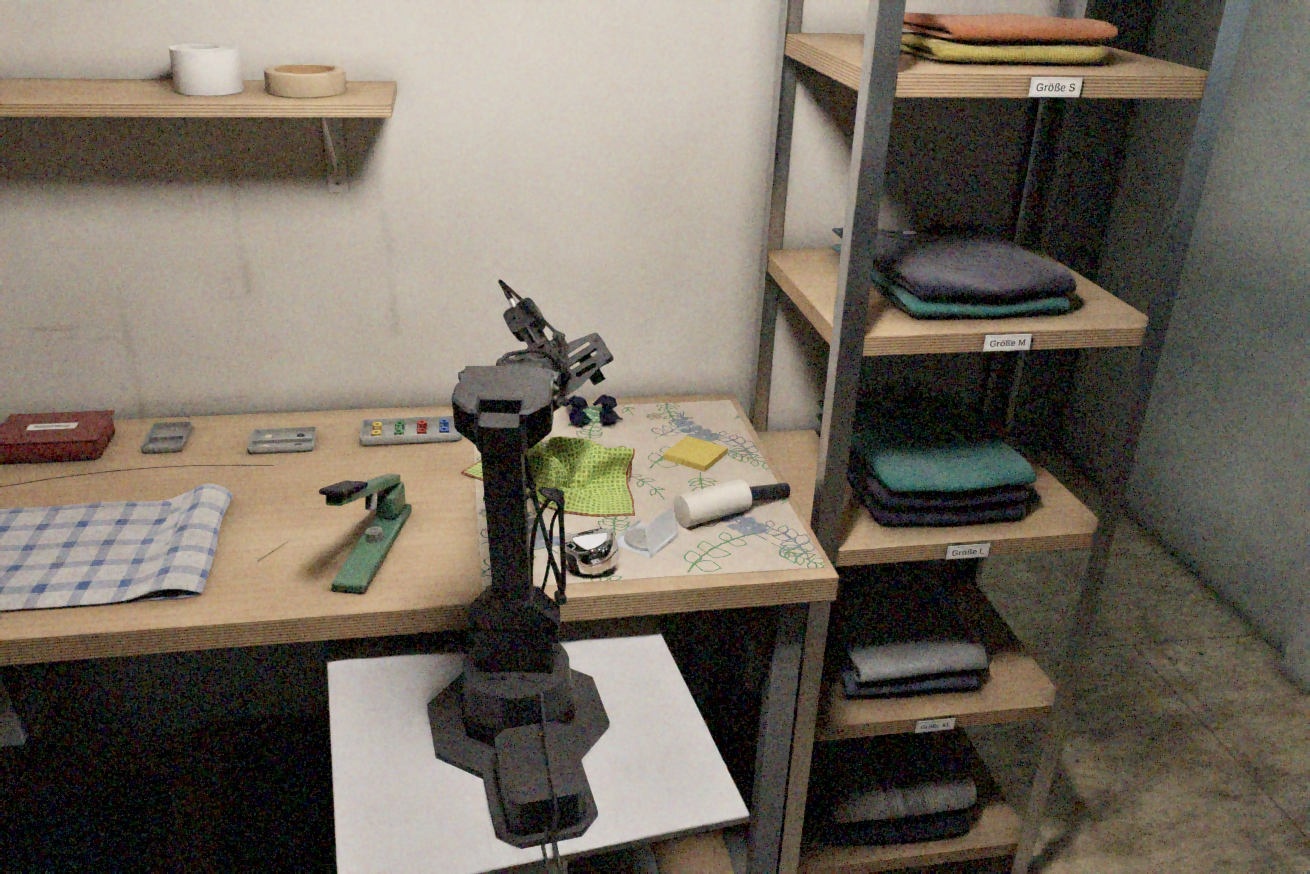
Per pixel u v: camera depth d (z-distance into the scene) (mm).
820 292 1670
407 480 1650
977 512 1743
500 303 1841
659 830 1157
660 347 1930
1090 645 2795
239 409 1842
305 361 1825
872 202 1419
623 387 1952
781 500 1634
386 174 1714
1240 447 2902
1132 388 1624
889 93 1359
